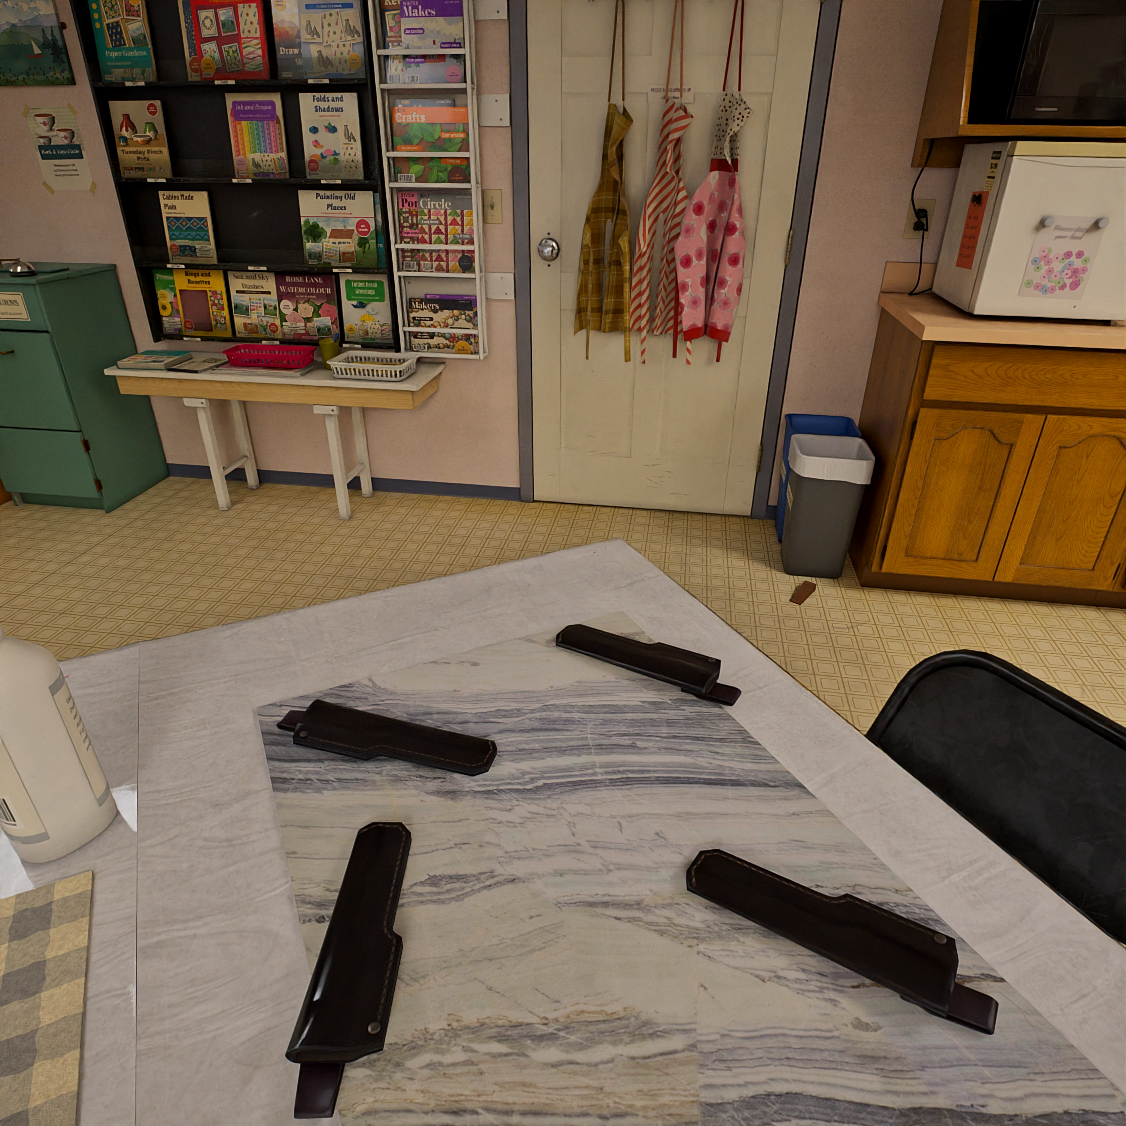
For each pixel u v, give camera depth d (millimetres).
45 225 3001
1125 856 794
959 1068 542
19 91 2768
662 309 2725
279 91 2621
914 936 611
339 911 634
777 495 3066
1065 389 2135
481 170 2656
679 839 725
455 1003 582
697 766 812
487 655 989
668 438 3016
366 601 1112
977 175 2211
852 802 773
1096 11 1856
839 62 2343
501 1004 582
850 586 2637
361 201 2731
